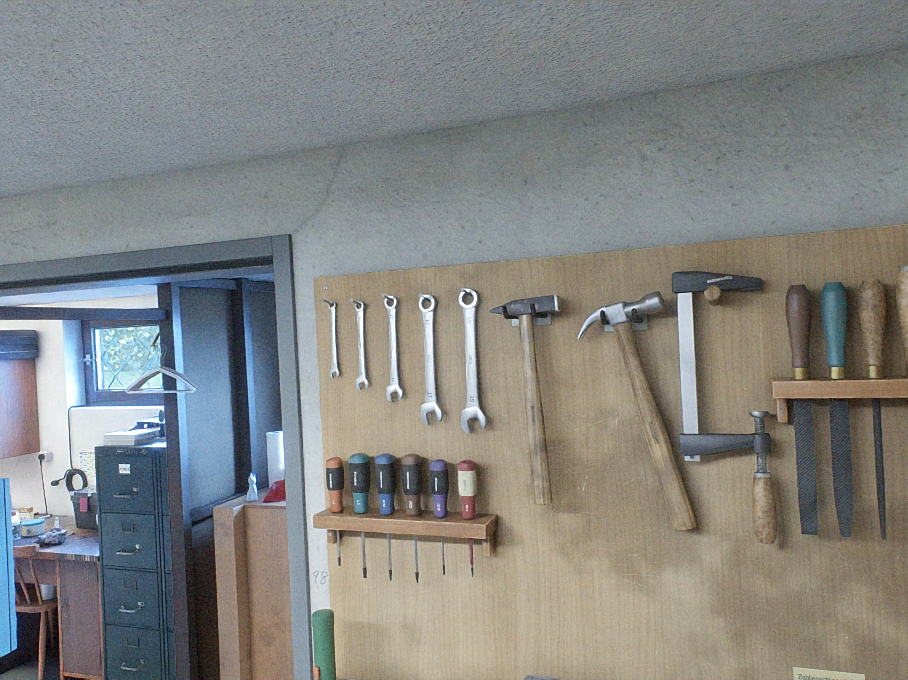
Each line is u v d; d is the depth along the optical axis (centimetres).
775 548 94.6
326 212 120.1
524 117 106.9
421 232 113.8
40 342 470.6
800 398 89.6
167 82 87.0
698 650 98.6
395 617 115.7
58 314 254.9
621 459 101.5
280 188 123.3
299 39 76.2
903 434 88.9
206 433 329.3
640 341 100.0
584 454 103.4
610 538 102.5
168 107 96.0
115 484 364.5
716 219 97.5
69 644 383.1
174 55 79.1
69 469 461.6
